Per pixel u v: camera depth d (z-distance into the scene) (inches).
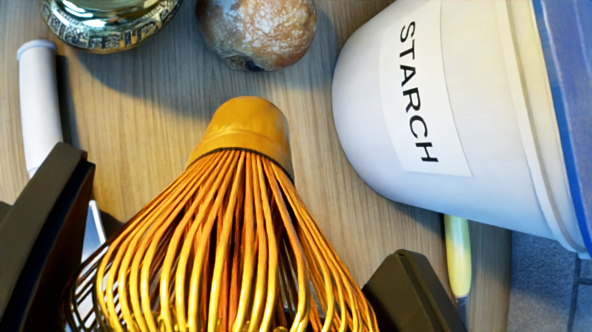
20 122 9.16
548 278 17.28
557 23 5.19
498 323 19.19
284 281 3.75
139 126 10.94
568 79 5.19
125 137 10.74
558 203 6.54
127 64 10.76
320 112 13.78
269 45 10.98
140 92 10.96
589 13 6.61
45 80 8.56
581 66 5.88
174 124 11.44
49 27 7.94
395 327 2.51
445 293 2.51
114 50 8.89
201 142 4.11
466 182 9.02
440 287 2.56
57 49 9.69
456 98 8.07
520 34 5.99
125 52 10.73
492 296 18.71
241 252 2.85
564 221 6.76
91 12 7.75
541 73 5.69
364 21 14.88
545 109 5.83
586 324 14.58
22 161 9.18
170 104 11.39
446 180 9.73
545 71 5.43
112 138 10.55
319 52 13.85
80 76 10.07
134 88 10.87
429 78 8.78
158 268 3.43
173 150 11.41
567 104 5.11
